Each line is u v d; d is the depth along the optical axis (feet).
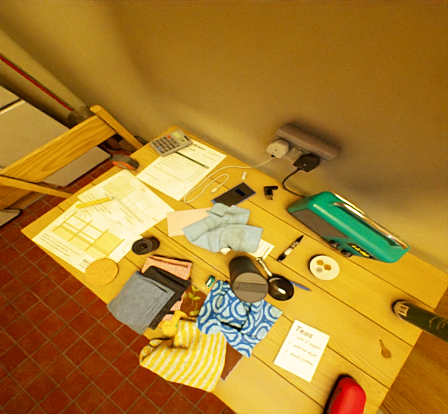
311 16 0.584
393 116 0.714
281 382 1.239
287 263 1.504
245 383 1.236
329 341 1.321
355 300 1.413
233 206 1.618
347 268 1.493
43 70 3.503
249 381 1.240
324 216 1.163
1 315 3.404
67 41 1.816
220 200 1.658
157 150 1.828
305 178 1.559
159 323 1.305
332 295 1.432
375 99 0.696
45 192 1.628
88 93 3.313
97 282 1.426
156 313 1.251
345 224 1.123
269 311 1.372
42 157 1.418
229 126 1.500
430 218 1.119
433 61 0.521
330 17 0.561
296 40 0.669
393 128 0.756
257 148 1.565
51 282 3.602
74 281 3.612
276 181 1.762
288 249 1.507
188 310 1.380
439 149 0.727
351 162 1.072
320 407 1.196
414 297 1.424
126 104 2.590
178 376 1.132
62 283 3.598
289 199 1.699
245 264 1.173
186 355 1.117
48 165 1.505
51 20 1.611
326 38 0.613
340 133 0.930
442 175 0.820
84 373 3.115
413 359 1.500
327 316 1.375
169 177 1.768
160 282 1.329
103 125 1.584
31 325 3.350
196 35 0.894
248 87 1.004
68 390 3.037
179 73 1.243
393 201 1.173
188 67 1.136
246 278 0.987
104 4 1.061
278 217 1.639
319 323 1.359
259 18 0.673
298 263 1.504
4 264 3.710
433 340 1.502
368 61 0.605
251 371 1.258
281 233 1.589
